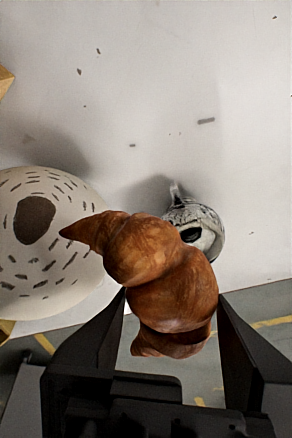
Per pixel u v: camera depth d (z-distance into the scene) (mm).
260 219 382
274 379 115
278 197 363
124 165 332
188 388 2257
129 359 1980
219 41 262
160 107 295
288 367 122
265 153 328
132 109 295
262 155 329
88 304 474
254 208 372
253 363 124
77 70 273
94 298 466
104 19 250
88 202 293
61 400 116
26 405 1631
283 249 415
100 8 246
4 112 293
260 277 448
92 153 322
